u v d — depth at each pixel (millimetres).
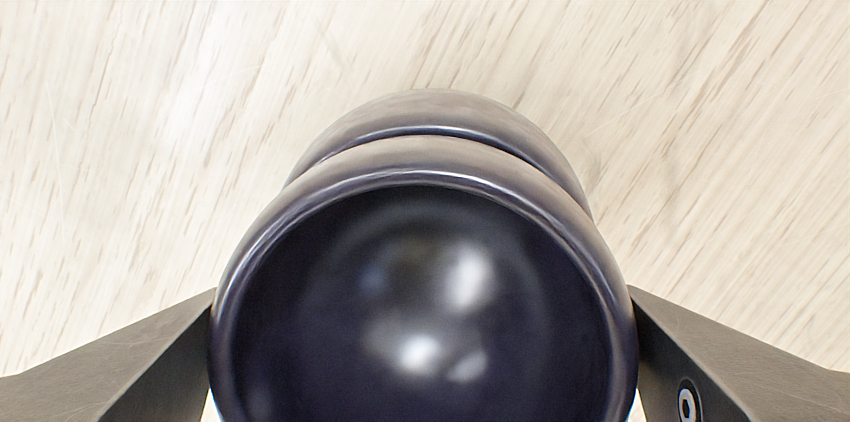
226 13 188
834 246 206
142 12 189
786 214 202
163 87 198
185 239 217
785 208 202
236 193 210
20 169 211
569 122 195
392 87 194
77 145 206
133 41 193
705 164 198
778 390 88
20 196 214
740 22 182
